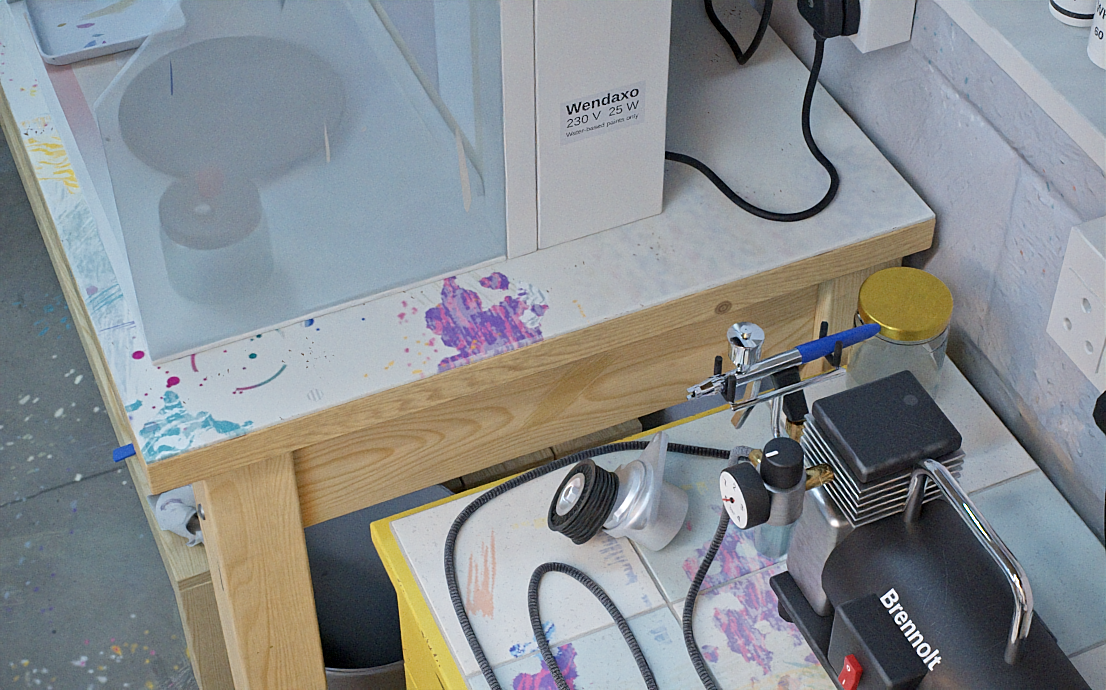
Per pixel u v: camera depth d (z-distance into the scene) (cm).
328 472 148.6
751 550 141.6
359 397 139.4
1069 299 132.0
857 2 147.2
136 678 230.5
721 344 158.1
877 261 153.5
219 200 142.2
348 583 214.6
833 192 153.5
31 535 246.3
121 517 248.3
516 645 135.7
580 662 134.6
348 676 184.9
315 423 139.2
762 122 161.3
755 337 130.4
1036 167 139.8
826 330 135.5
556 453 224.3
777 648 135.3
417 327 144.2
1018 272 146.5
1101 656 134.7
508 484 145.4
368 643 222.1
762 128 160.7
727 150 158.7
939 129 151.2
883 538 126.2
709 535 142.6
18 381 265.8
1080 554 141.1
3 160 299.7
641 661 133.8
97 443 257.5
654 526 134.8
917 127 154.6
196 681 230.2
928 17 147.7
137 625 236.1
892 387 127.5
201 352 142.5
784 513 124.9
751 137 159.9
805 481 124.2
